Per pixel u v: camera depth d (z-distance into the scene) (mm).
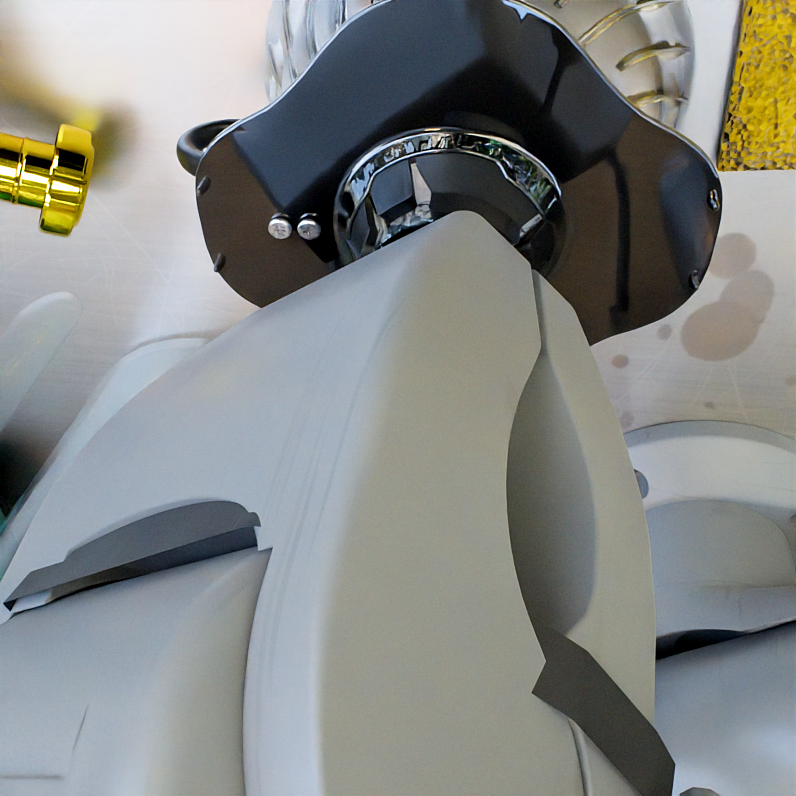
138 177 286
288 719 87
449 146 180
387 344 113
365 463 101
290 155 189
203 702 90
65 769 92
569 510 138
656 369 317
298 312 148
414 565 101
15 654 117
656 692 284
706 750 262
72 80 265
